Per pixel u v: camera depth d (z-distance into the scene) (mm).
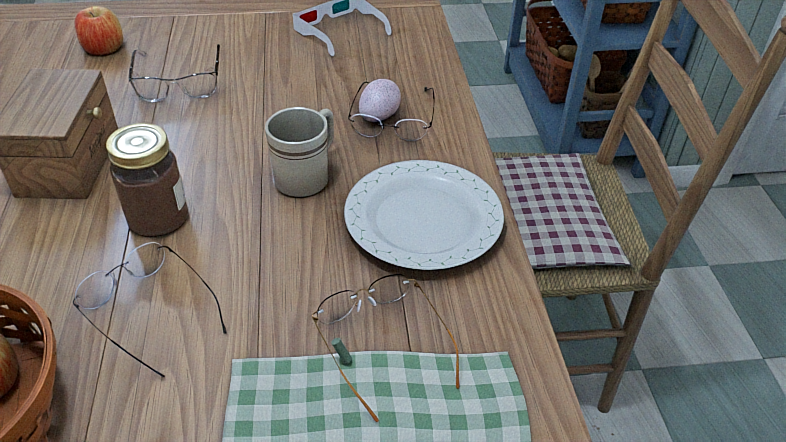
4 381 734
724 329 1792
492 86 2562
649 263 1283
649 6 1925
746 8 1792
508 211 981
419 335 826
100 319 832
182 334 820
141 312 841
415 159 1058
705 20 1177
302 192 983
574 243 1319
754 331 1790
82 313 802
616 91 2146
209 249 917
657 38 1338
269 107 1146
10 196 981
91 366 786
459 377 783
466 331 832
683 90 1226
